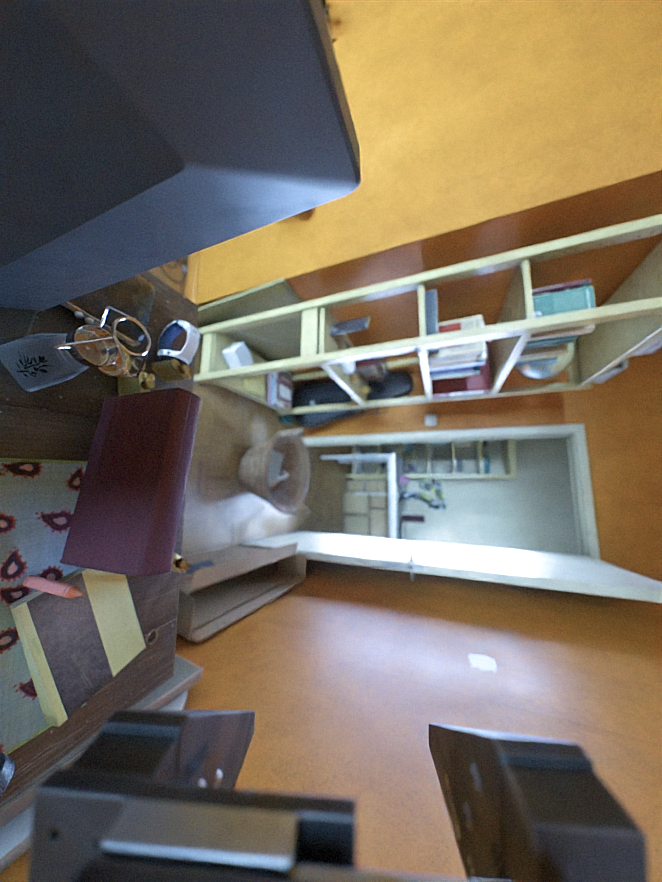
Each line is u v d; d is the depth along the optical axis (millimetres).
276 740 533
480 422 2102
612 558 1728
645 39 850
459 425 2152
